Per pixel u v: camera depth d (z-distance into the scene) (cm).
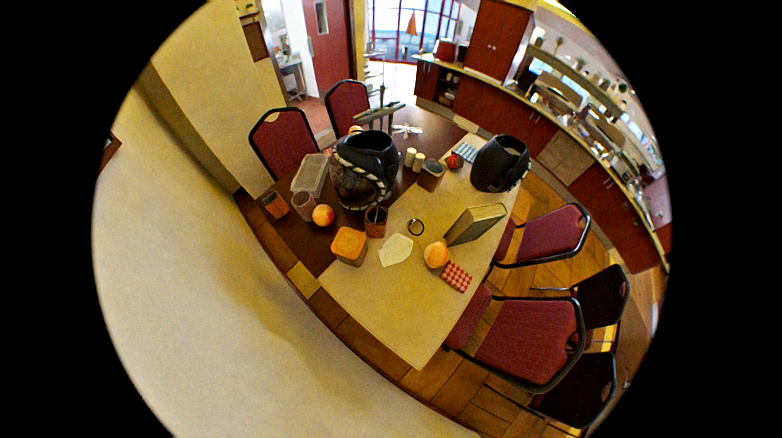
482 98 170.2
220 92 60.7
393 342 44.0
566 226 55.0
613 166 85.5
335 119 101.9
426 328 45.8
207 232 54.2
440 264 48.7
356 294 50.0
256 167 124.8
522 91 144.6
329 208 54.7
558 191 176.3
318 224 54.7
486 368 49.3
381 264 54.3
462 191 68.8
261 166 128.6
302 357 49.4
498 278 126.0
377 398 56.8
